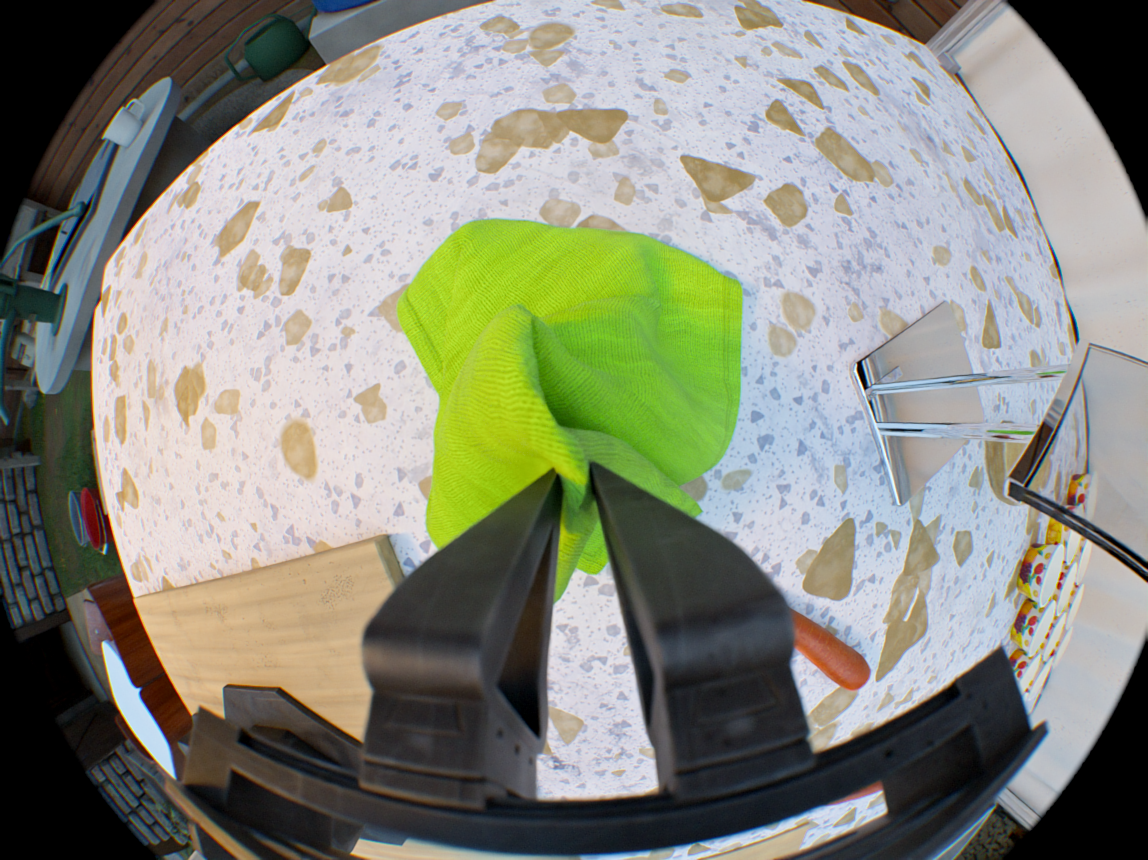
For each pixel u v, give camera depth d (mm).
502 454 144
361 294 231
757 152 232
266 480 232
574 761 239
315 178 228
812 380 236
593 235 209
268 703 208
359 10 626
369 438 232
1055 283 240
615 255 201
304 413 231
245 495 231
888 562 239
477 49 227
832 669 217
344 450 232
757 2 228
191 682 215
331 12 622
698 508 202
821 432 236
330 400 231
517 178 231
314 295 230
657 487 170
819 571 238
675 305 225
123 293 224
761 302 234
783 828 245
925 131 233
